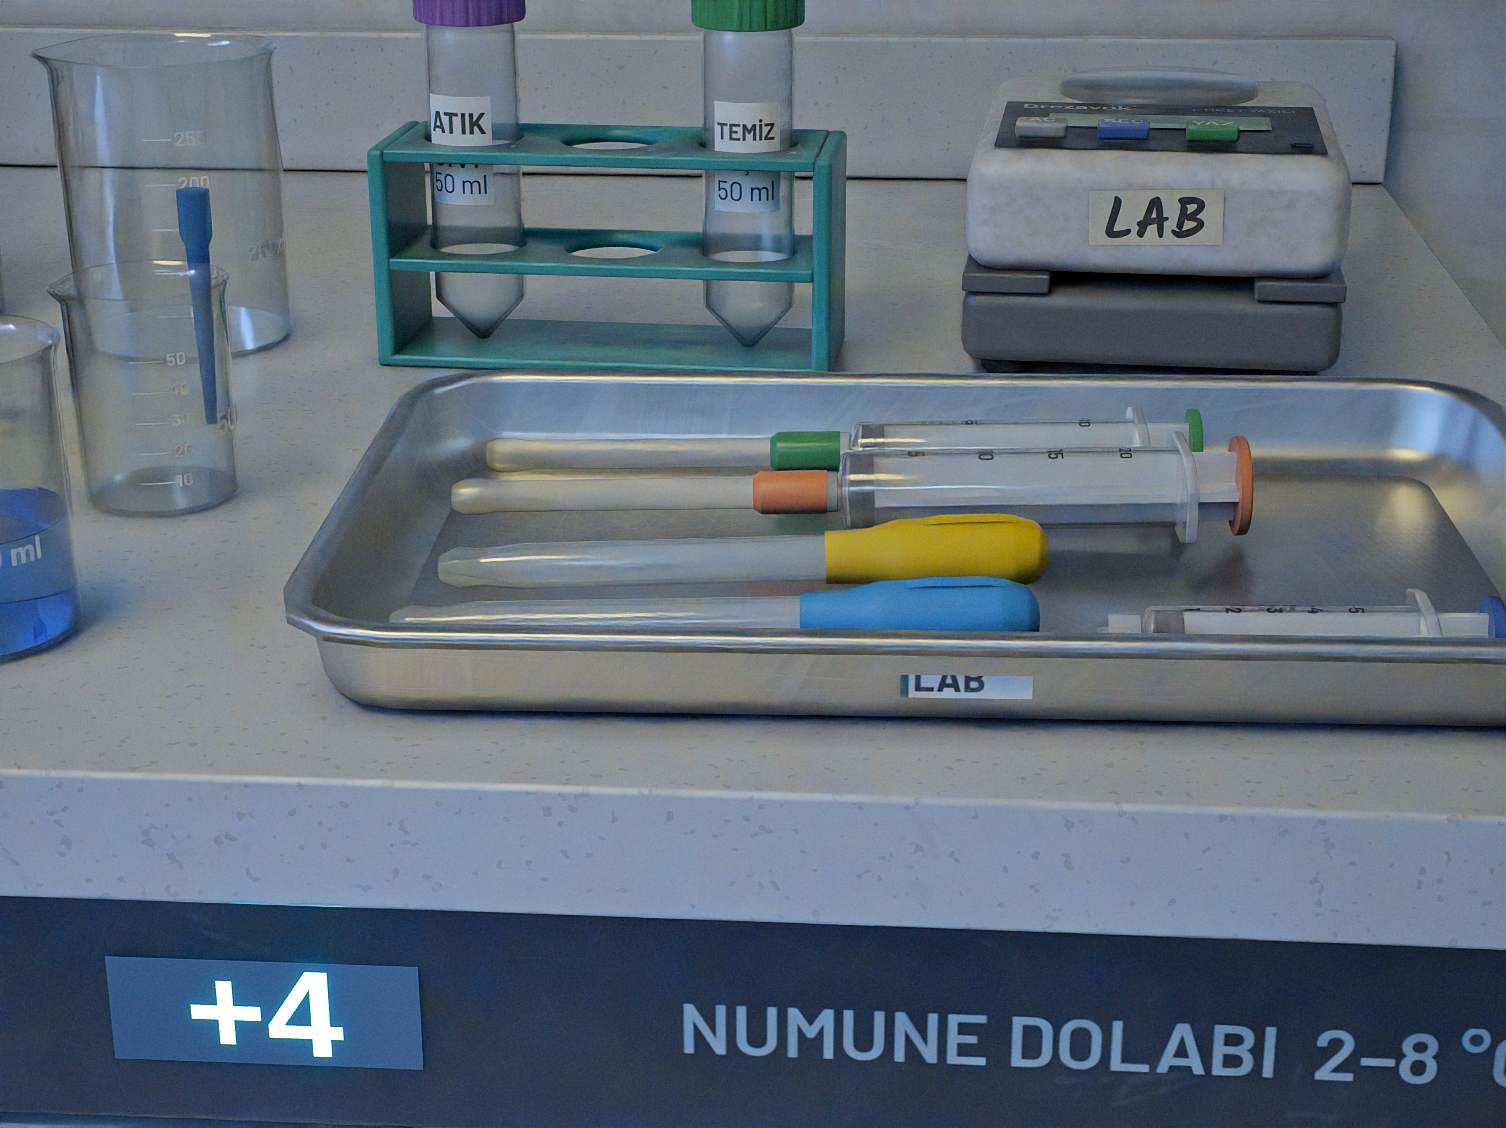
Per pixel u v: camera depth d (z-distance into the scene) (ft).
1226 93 2.795
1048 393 2.299
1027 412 2.302
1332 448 2.292
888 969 1.774
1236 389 2.291
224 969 1.815
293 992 1.817
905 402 2.306
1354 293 2.903
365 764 1.713
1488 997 1.743
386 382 2.578
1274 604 1.975
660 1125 1.835
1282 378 2.291
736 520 2.166
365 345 2.711
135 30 3.521
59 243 3.161
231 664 1.879
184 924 1.807
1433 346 2.689
